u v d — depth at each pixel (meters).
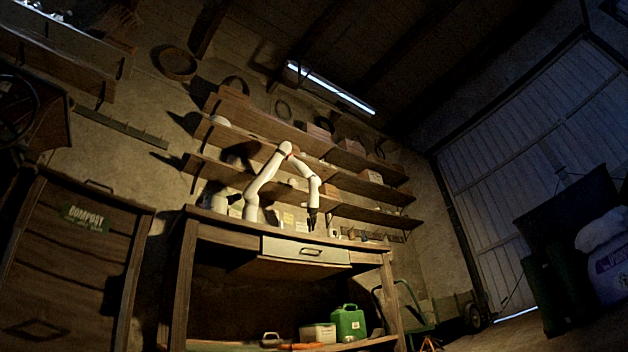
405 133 3.648
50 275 0.502
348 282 1.932
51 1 1.503
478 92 2.873
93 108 1.416
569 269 0.677
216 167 1.637
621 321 0.357
